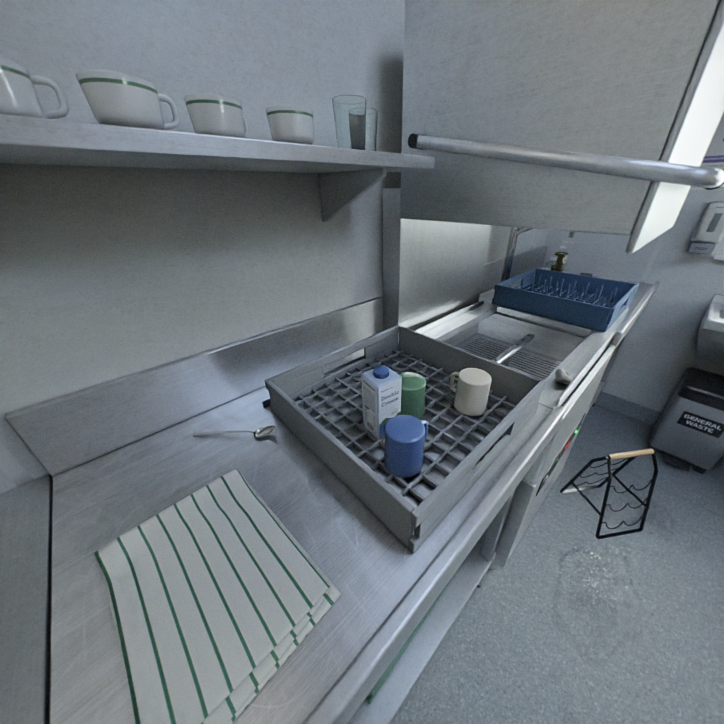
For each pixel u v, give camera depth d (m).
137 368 0.672
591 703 0.937
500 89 0.627
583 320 1.238
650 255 1.756
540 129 0.602
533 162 0.598
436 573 0.432
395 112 0.906
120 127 0.330
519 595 1.188
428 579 0.425
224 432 0.704
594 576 1.243
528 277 1.712
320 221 0.859
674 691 0.958
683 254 1.658
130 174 0.557
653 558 1.302
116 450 0.673
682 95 0.461
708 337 1.449
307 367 0.808
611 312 1.158
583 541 1.367
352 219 0.933
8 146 0.294
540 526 1.429
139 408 0.677
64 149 0.318
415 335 0.981
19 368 0.544
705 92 0.506
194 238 0.662
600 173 0.537
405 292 1.090
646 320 1.872
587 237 1.943
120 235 0.576
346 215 0.912
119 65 0.503
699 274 1.640
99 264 0.570
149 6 0.503
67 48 0.461
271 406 0.773
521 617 1.127
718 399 1.511
